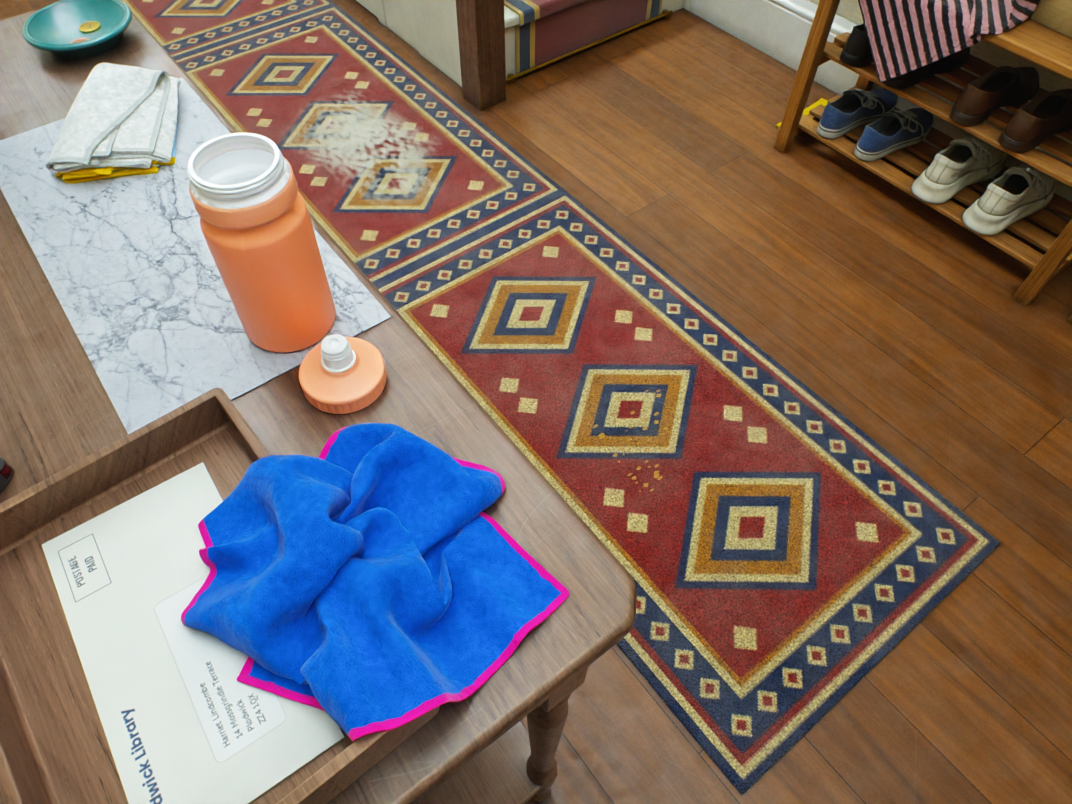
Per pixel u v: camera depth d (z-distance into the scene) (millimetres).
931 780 1127
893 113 1869
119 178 730
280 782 407
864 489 1420
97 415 562
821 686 1205
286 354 595
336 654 406
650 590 1303
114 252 667
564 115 2169
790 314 1697
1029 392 1562
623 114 2170
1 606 467
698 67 2319
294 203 518
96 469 497
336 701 393
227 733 419
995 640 1253
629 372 1593
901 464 1453
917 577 1315
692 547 1351
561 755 1151
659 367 1601
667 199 1941
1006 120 1666
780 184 1975
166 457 531
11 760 388
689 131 2119
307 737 418
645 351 1628
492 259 1803
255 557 469
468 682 437
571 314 1694
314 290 564
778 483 1429
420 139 2095
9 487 525
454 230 1866
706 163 2031
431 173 2003
